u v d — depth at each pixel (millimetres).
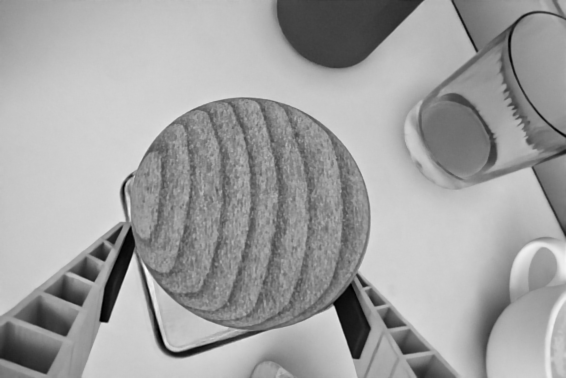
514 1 384
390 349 107
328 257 122
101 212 237
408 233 302
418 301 289
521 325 255
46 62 250
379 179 306
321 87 312
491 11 403
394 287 286
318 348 257
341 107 313
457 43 374
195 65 282
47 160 235
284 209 122
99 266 111
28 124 237
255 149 126
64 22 261
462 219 322
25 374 73
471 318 300
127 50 269
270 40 308
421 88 345
